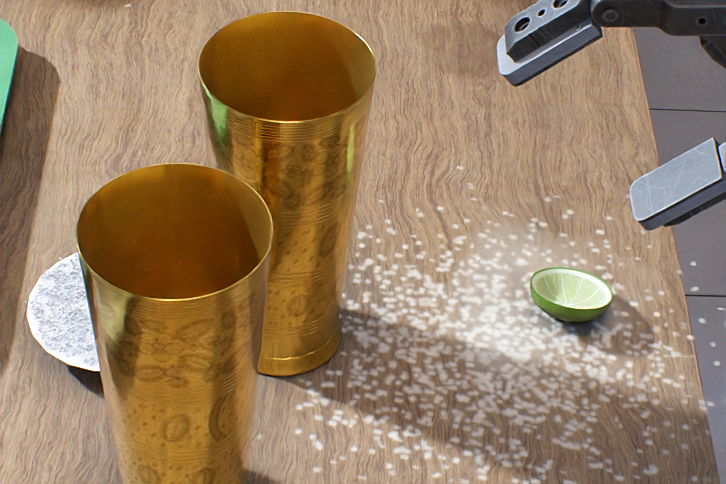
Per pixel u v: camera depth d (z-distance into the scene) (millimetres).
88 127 953
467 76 999
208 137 750
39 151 937
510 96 988
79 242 669
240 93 786
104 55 998
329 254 784
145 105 968
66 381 823
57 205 908
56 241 889
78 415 808
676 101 2366
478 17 1039
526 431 814
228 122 725
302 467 793
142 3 1035
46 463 787
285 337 814
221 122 729
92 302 667
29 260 879
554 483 793
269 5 1038
